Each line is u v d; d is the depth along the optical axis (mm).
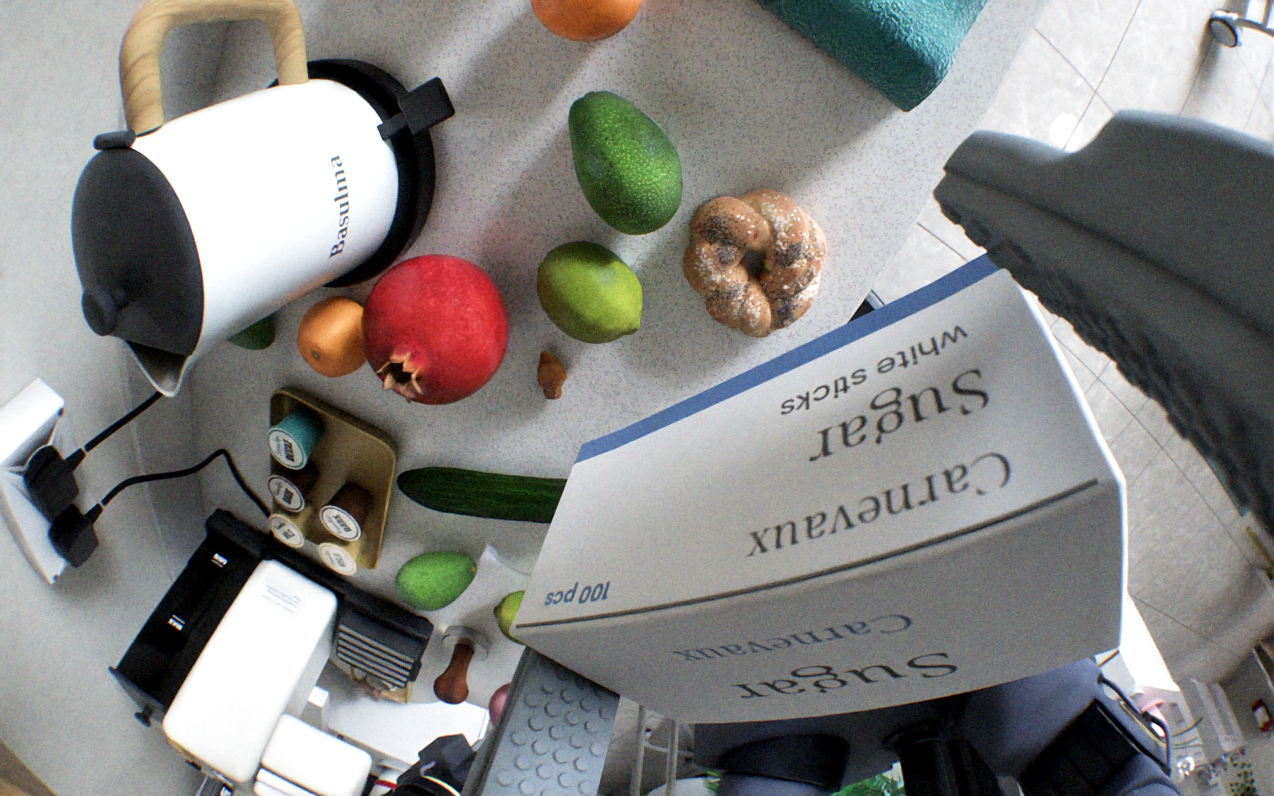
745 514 69
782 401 80
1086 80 898
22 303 192
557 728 85
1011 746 323
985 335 59
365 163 265
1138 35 790
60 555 237
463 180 329
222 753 327
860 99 282
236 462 489
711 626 65
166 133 157
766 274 324
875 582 51
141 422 369
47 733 228
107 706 355
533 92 298
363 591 559
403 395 322
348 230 267
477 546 502
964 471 50
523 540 490
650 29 274
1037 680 335
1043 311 1222
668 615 66
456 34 280
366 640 541
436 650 623
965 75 263
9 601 202
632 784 1148
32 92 135
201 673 374
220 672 388
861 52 240
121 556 383
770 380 86
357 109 264
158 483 423
